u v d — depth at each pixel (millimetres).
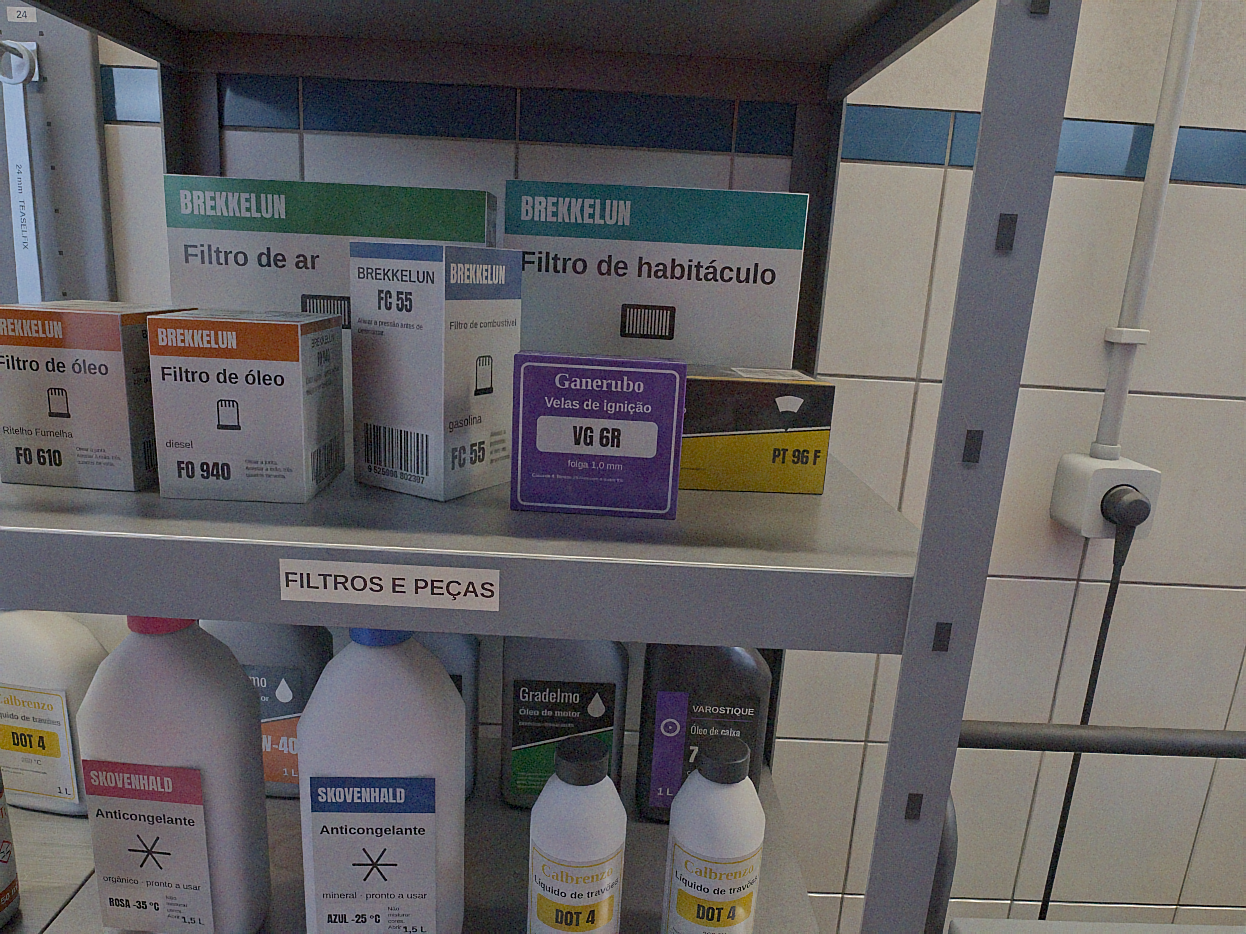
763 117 762
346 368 670
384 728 545
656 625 429
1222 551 862
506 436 545
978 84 755
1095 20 741
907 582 423
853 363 816
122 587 425
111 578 423
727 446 554
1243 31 742
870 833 944
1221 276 795
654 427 478
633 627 429
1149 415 828
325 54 734
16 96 721
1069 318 805
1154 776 926
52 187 760
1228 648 888
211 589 425
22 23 727
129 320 472
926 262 793
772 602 425
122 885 573
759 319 661
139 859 566
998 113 366
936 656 429
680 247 652
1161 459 838
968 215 377
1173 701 904
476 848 732
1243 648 888
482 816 775
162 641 550
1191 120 761
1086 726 789
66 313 465
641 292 661
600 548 435
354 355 515
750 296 657
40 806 796
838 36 649
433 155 771
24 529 418
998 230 378
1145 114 760
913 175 774
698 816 575
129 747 546
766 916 671
